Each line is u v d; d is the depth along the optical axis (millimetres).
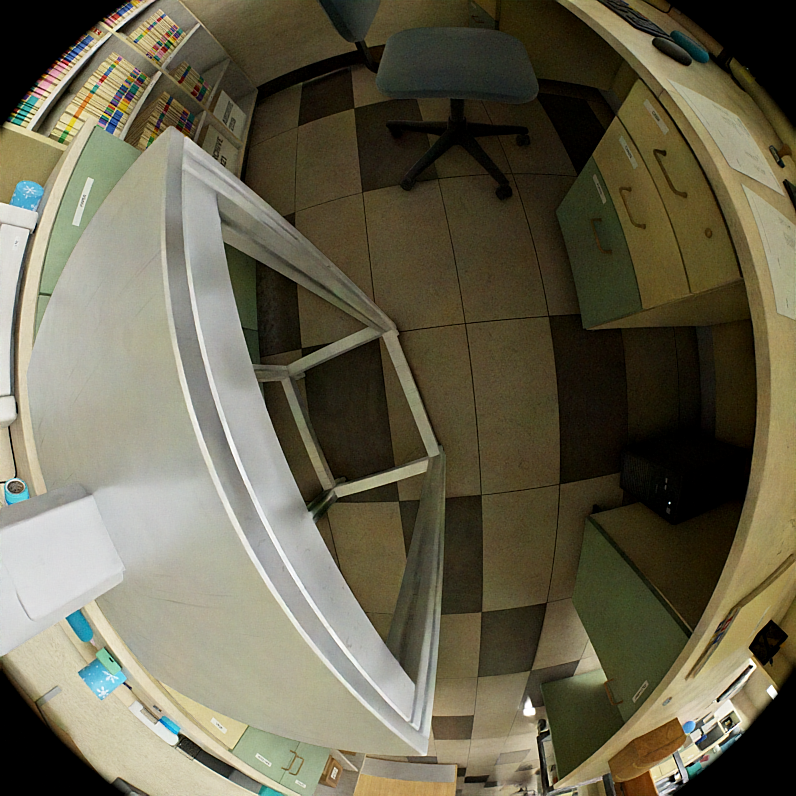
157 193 88
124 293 95
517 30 410
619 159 352
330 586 128
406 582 298
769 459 154
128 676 232
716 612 174
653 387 818
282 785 310
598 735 473
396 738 94
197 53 437
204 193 125
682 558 433
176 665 131
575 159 776
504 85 380
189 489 93
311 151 958
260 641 97
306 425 903
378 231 947
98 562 101
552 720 698
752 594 146
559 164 795
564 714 707
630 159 320
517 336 902
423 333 954
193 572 100
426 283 937
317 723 103
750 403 478
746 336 468
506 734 1064
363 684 102
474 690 1054
